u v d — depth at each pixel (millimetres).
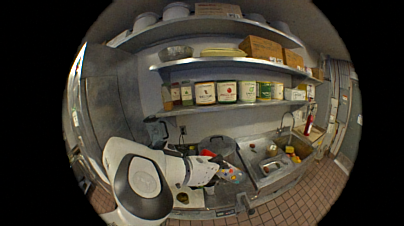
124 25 382
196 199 498
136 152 129
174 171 167
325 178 570
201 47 787
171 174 160
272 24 594
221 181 654
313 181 752
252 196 472
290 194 824
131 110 680
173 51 524
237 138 1112
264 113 1077
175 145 1028
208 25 575
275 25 568
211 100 724
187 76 861
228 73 897
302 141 904
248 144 1101
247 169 743
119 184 51
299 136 1052
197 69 852
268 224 497
